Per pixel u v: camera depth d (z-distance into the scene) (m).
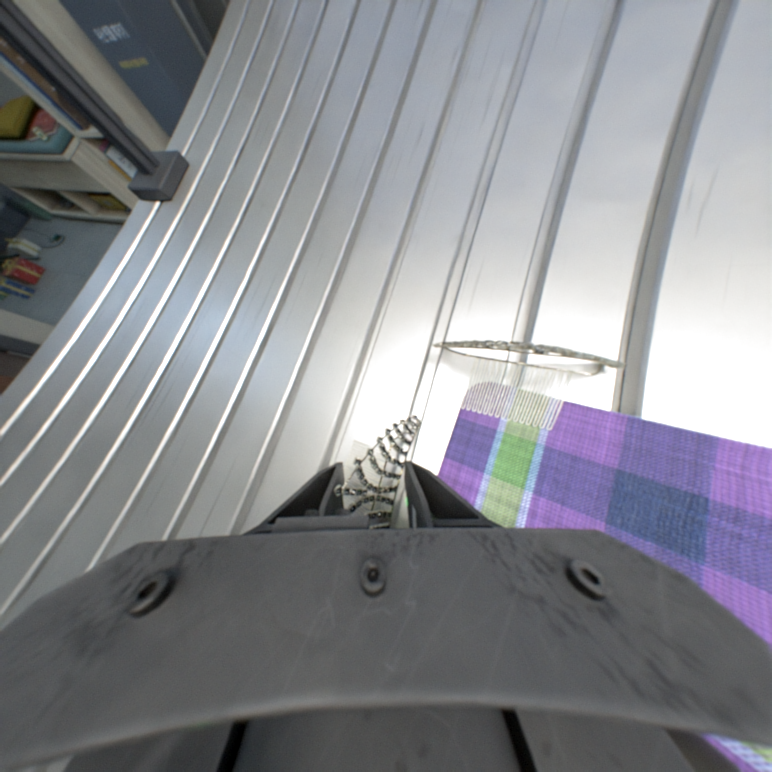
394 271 0.185
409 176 0.191
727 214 0.123
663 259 0.124
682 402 0.106
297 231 0.212
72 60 1.159
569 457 0.109
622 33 0.168
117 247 0.288
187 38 1.124
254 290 0.207
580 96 0.179
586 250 0.135
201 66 1.172
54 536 0.185
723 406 0.103
